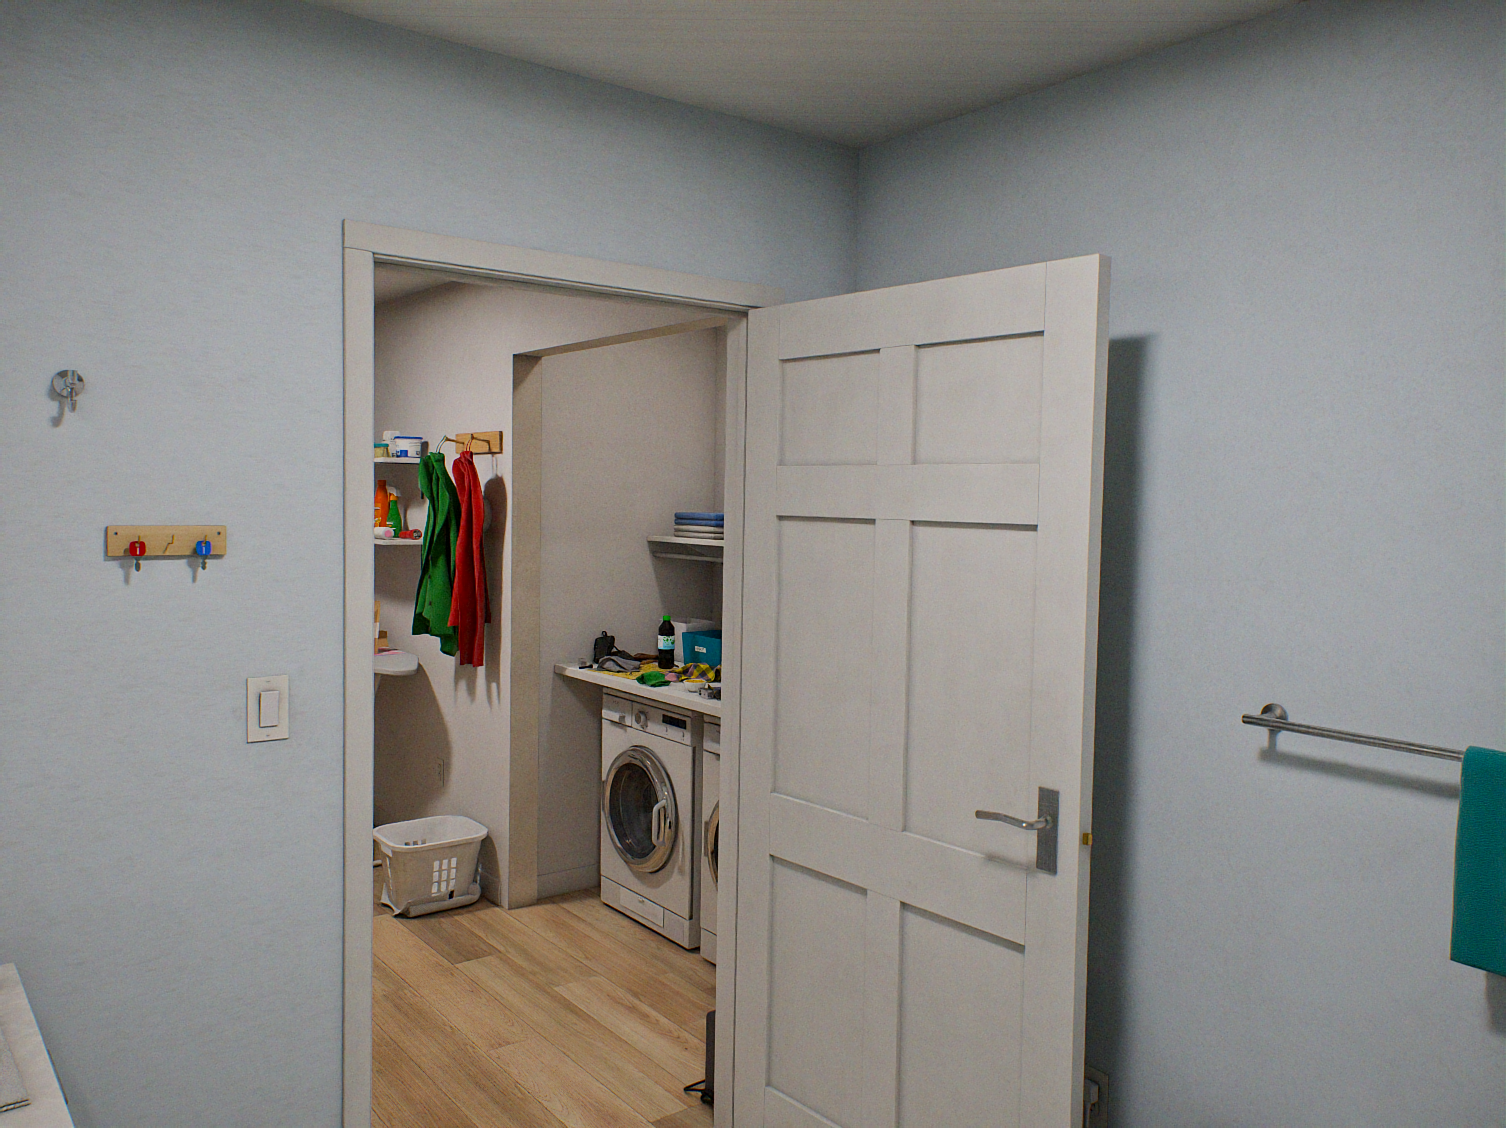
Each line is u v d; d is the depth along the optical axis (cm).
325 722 216.8
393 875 443.1
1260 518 208.0
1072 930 208.6
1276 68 204.5
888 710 239.9
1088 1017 239.2
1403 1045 191.1
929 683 233.4
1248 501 209.7
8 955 188.9
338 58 211.8
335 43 211.3
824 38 219.0
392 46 217.5
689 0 203.3
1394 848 191.4
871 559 244.2
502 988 379.2
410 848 434.1
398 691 535.4
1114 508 231.7
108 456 193.2
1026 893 215.7
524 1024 354.1
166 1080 204.1
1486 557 180.0
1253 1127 211.7
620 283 248.0
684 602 497.2
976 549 224.0
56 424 188.6
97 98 189.6
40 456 187.5
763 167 270.3
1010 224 250.9
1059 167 240.6
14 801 188.1
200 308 200.2
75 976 194.7
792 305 258.2
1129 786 230.3
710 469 501.5
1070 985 209.2
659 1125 299.2
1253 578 209.3
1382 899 193.1
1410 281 187.8
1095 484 204.7
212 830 206.1
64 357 188.7
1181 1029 222.6
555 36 220.5
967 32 215.1
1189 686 219.6
